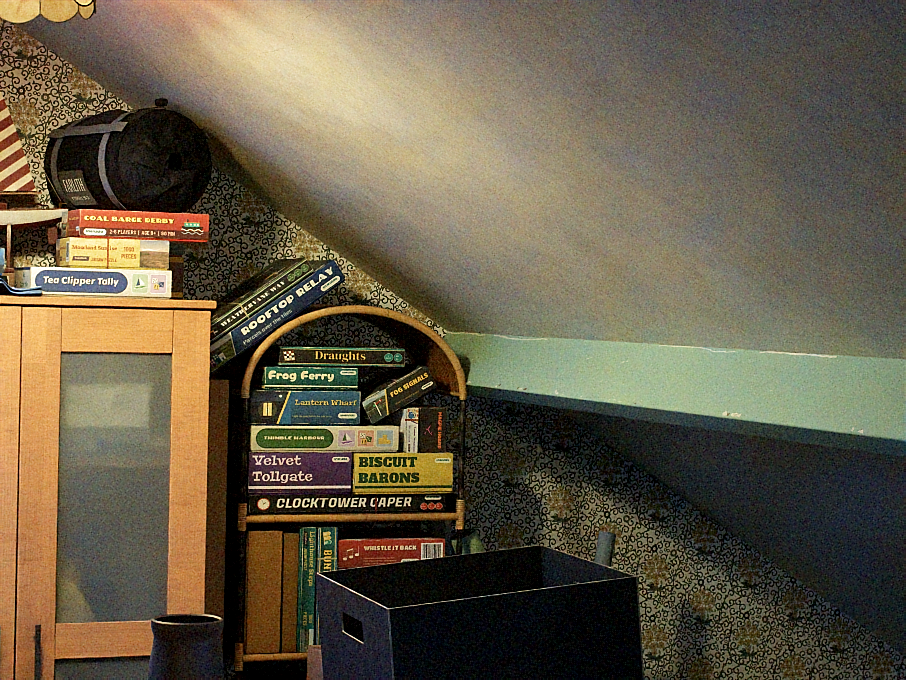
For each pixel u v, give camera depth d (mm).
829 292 3146
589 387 4214
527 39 2889
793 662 5546
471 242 4172
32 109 4807
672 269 3521
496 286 4405
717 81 2627
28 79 4802
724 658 5473
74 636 4357
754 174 2861
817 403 3385
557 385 4363
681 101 2765
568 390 4297
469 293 4623
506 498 5245
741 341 3687
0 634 4265
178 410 4420
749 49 2475
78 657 4361
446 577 3917
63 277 4343
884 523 4348
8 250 4601
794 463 4319
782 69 2473
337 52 3484
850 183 2685
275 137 4318
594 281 3895
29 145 4807
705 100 2711
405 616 3418
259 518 4672
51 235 4664
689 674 5438
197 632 2489
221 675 2517
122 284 4389
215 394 4653
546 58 2915
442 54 3169
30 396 4310
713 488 5061
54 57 4821
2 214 4597
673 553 5413
